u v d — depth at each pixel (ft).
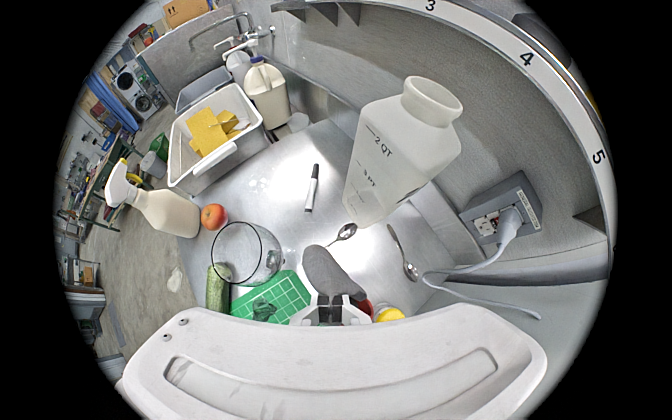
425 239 1.094
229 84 1.657
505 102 0.285
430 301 1.136
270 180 1.208
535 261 0.381
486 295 0.662
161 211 0.643
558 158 0.173
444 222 0.952
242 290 0.911
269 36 1.199
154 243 3.491
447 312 0.213
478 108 0.409
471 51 0.258
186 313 0.175
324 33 0.719
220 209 0.933
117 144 2.042
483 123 0.429
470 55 0.275
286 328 0.210
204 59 1.639
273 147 1.329
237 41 1.761
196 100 1.436
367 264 1.022
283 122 1.827
